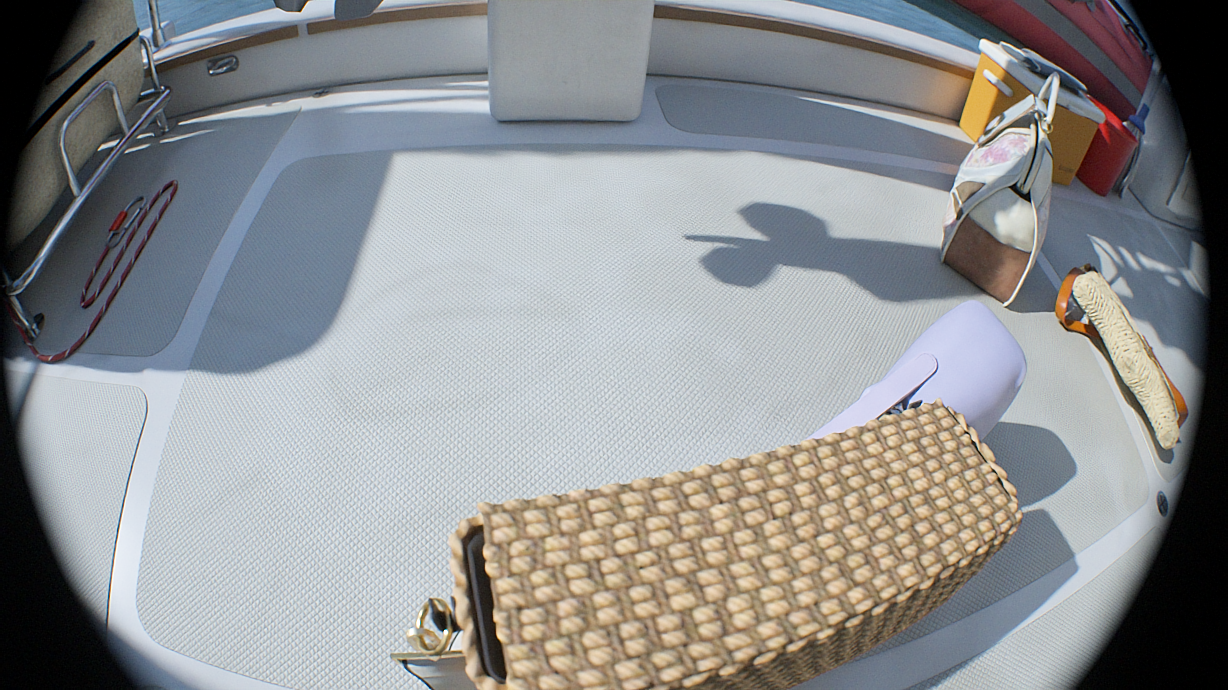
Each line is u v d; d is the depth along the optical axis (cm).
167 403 41.1
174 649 25.4
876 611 17.0
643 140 76.5
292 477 38.7
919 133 91.6
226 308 49.9
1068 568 34.5
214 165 68.4
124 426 37.9
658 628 16.9
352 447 41.5
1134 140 82.8
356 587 33.6
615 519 20.7
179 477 36.2
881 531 19.6
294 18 75.6
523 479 41.4
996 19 107.2
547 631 16.6
